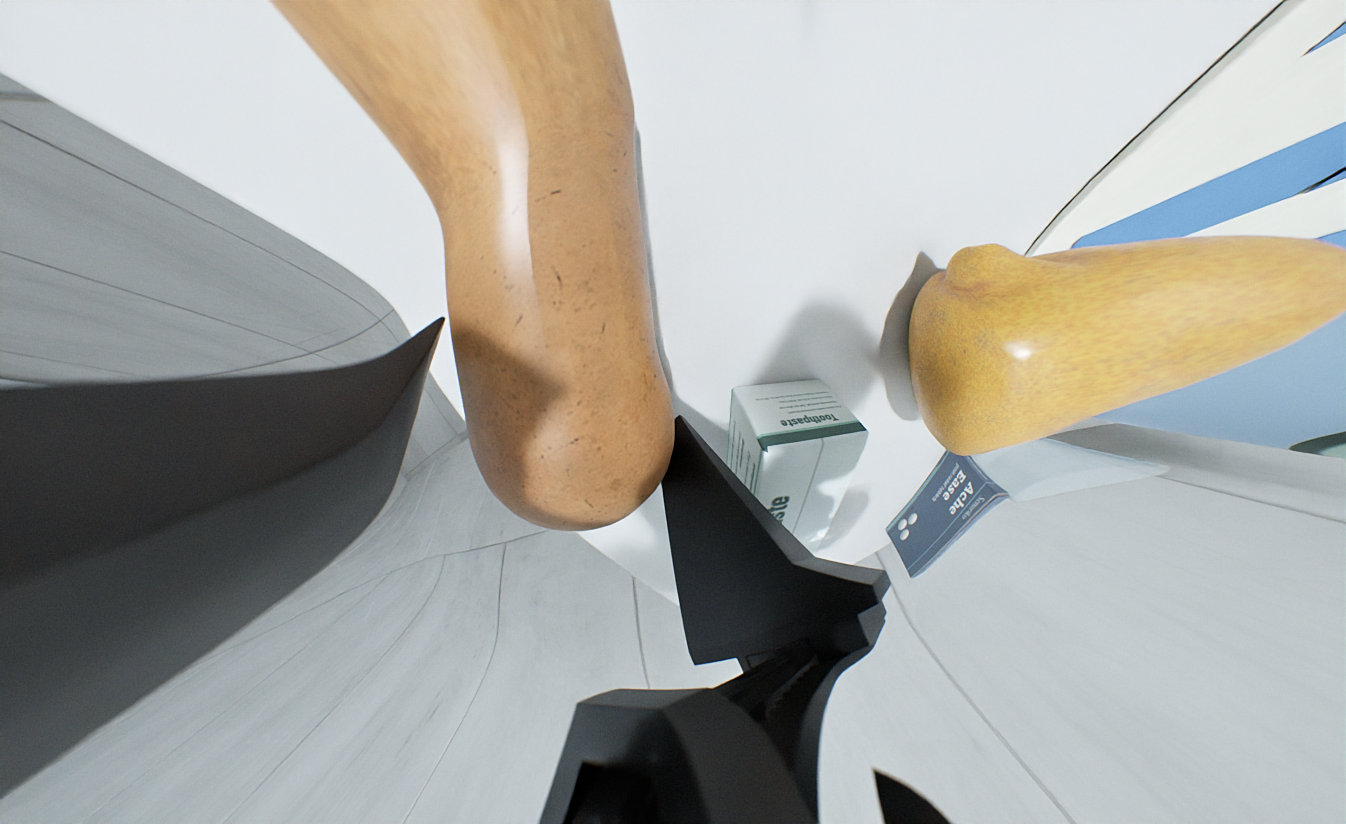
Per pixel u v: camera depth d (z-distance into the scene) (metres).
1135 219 0.103
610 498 0.067
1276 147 0.100
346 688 0.391
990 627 0.188
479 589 0.447
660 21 0.053
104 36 0.055
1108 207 0.098
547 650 0.318
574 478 0.061
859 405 0.141
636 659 0.292
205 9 0.053
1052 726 0.167
